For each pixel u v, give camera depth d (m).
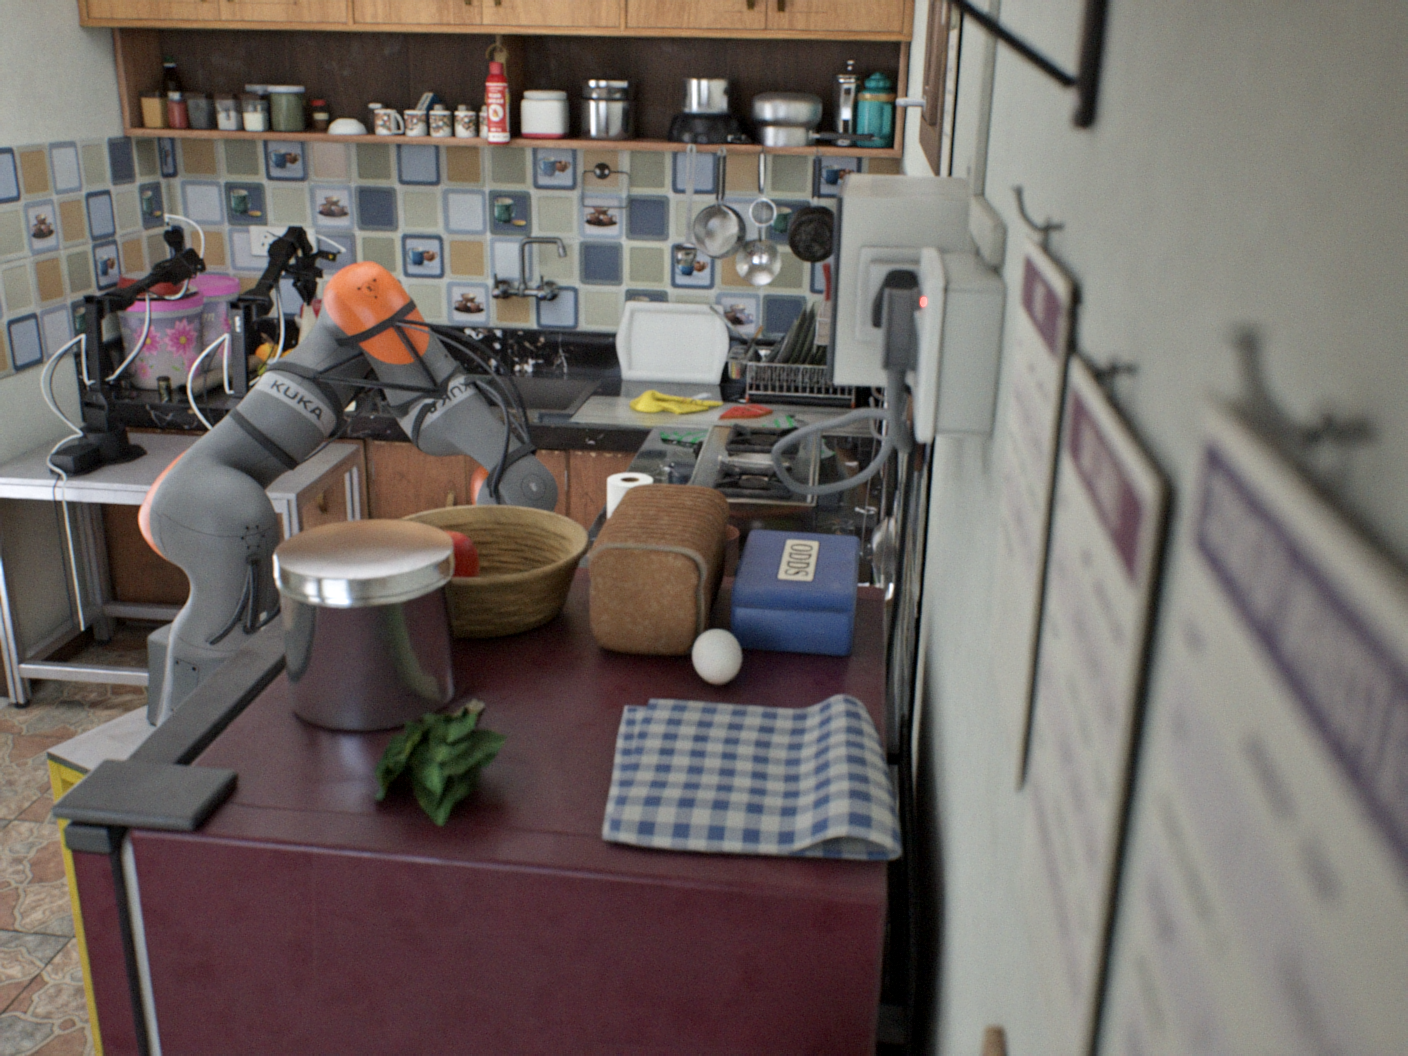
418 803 0.939
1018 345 0.621
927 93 1.996
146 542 4.207
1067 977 0.400
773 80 4.123
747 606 1.179
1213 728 0.255
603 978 0.890
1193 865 0.265
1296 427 0.203
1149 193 0.375
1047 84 0.621
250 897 0.907
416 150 4.337
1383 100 0.204
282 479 3.571
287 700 1.084
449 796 0.927
